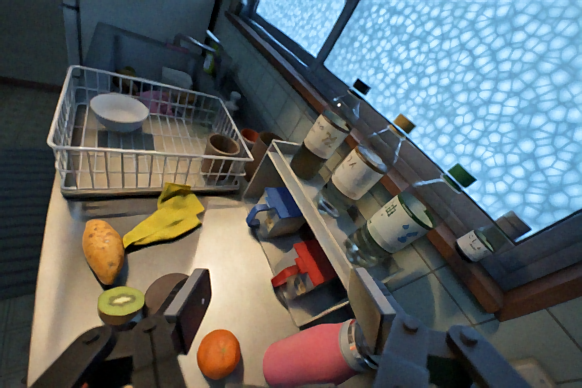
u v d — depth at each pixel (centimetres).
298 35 74.8
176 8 98.8
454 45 36.5
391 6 45.1
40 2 108.3
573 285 22.1
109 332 6.7
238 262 43.4
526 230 25.2
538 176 28.9
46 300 25.1
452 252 31.2
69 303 26.2
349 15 53.5
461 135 36.9
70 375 5.2
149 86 101.2
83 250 29.0
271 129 72.5
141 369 5.1
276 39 83.5
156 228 38.7
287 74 61.0
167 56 102.4
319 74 62.2
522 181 30.5
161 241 38.4
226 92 96.9
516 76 30.1
